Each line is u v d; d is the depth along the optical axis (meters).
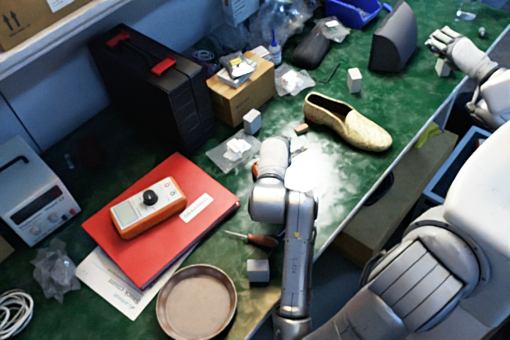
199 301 1.005
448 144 1.630
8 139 1.266
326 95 1.386
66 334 0.991
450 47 1.156
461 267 0.623
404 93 1.362
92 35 1.310
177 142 1.257
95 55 1.253
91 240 1.136
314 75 1.448
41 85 1.263
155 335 0.972
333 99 1.277
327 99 1.290
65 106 1.357
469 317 1.462
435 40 1.191
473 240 0.627
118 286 1.051
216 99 1.295
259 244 1.069
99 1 0.912
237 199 1.142
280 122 1.332
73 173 1.280
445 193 1.727
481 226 0.613
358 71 1.356
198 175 1.201
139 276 1.033
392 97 1.356
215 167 1.247
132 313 1.007
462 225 0.630
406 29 1.388
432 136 1.652
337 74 1.441
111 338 0.976
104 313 1.013
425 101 1.333
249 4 1.649
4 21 0.799
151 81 1.122
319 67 1.470
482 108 1.121
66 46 1.263
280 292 1.007
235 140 1.261
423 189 1.608
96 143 1.296
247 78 1.289
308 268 0.924
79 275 1.077
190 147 1.267
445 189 1.738
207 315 0.984
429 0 1.647
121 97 1.331
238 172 1.229
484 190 0.647
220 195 1.154
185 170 1.216
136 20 1.403
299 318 0.914
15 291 1.066
